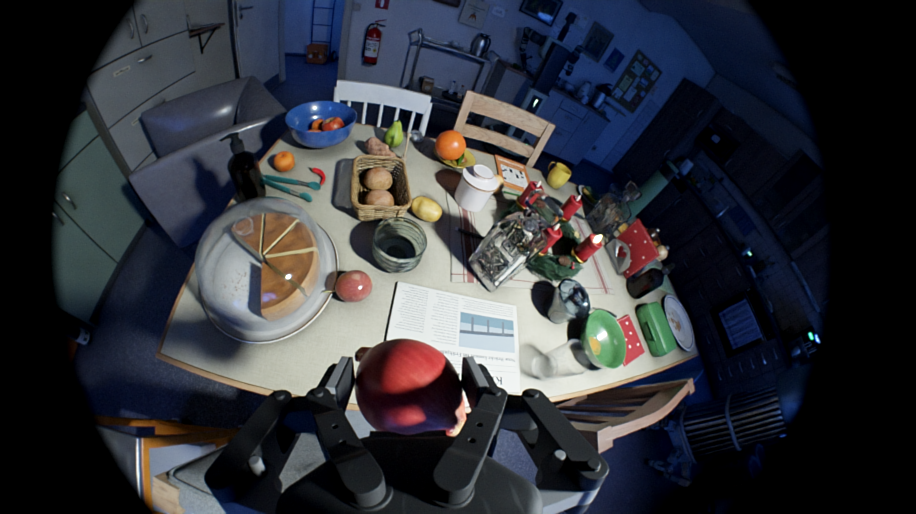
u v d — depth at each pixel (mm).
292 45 2975
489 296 547
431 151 835
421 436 77
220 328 312
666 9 1215
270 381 312
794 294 956
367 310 446
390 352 137
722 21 710
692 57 1752
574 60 1703
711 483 628
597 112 2365
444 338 450
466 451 63
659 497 774
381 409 114
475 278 563
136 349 575
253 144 748
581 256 604
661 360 580
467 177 634
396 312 453
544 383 452
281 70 2253
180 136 758
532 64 2356
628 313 658
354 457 55
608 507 750
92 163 410
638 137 2983
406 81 2574
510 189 839
